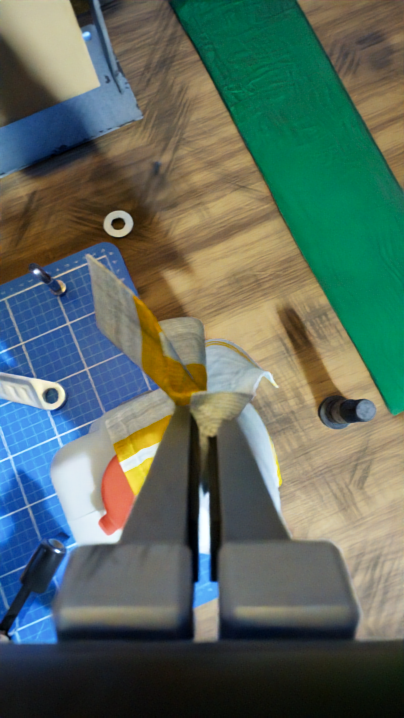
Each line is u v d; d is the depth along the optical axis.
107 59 0.465
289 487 0.432
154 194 0.473
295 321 0.451
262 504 0.073
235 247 0.463
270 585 0.055
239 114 0.474
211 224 0.467
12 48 0.346
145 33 0.497
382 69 0.481
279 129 0.469
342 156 0.463
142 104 0.487
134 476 0.250
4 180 0.482
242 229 0.465
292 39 0.482
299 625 0.052
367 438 0.435
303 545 0.060
